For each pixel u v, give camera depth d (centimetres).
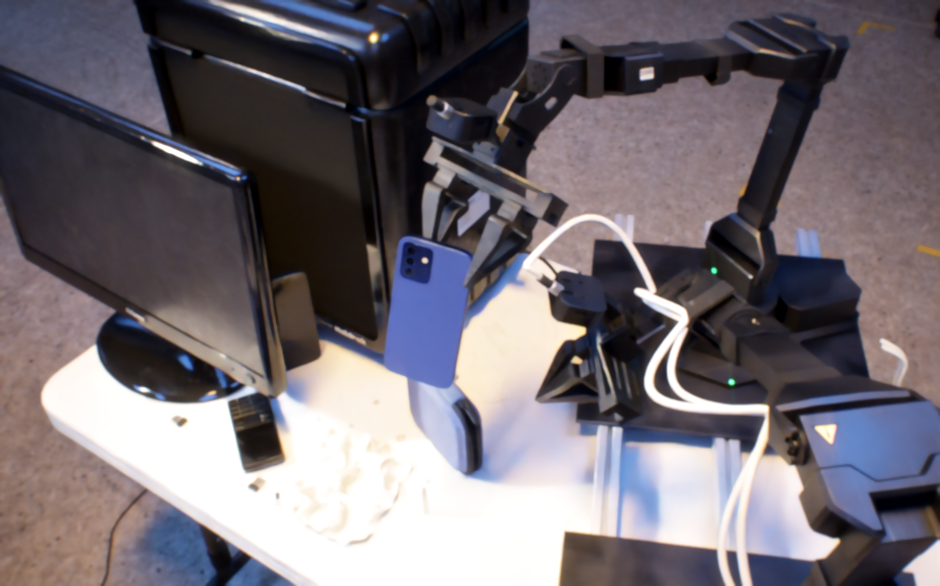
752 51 95.6
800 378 65.3
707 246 121.9
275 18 101.1
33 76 326.5
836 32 347.7
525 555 105.6
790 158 109.6
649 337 86.5
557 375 93.7
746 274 116.5
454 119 76.8
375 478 113.0
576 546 102.3
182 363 127.3
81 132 107.2
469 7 105.0
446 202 116.9
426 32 100.4
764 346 71.7
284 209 119.6
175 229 106.1
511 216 82.9
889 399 61.3
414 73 100.9
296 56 101.5
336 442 116.2
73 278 128.2
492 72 115.2
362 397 124.6
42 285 238.5
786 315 125.7
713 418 116.4
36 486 189.5
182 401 123.5
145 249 112.6
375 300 118.4
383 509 109.3
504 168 84.7
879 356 216.0
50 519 183.3
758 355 70.1
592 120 299.8
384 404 123.5
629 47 88.9
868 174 274.3
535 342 132.4
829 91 313.0
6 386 211.2
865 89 313.9
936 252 245.6
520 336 133.4
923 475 55.0
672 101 308.8
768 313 119.8
